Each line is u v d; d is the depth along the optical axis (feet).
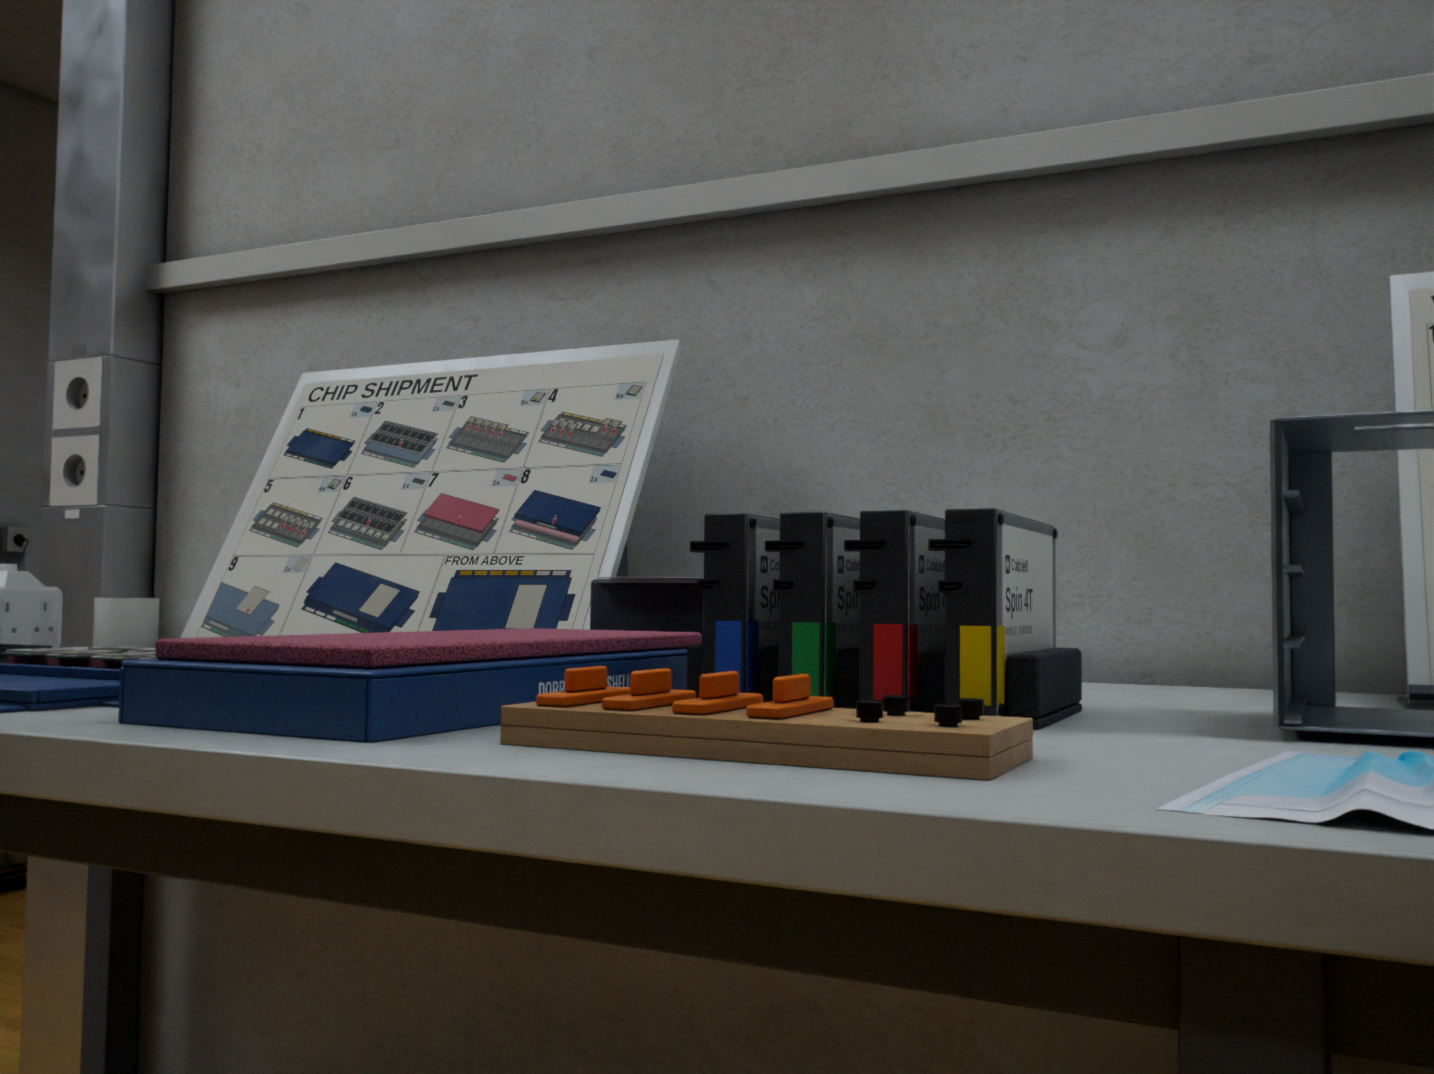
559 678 2.132
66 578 4.761
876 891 1.235
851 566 2.236
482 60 4.299
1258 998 1.200
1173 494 3.246
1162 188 3.299
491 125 4.267
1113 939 1.285
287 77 4.694
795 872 1.273
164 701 1.886
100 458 4.715
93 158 4.824
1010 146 3.409
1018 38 3.489
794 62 3.784
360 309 4.477
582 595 3.312
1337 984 1.195
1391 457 3.033
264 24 4.761
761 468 3.759
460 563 3.547
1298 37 3.174
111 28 4.819
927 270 3.567
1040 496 3.394
